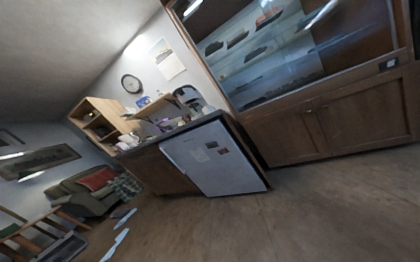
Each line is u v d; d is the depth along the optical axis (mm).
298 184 613
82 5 621
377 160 561
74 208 1099
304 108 562
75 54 857
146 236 700
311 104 548
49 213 888
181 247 544
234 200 688
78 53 859
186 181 789
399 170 479
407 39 406
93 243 844
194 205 791
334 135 589
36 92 1040
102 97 1264
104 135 1220
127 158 829
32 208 1100
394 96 476
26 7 550
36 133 1390
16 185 1097
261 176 795
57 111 1444
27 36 651
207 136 545
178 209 820
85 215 1132
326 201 479
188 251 514
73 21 670
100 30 772
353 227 374
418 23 560
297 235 412
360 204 423
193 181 728
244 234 487
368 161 575
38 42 697
